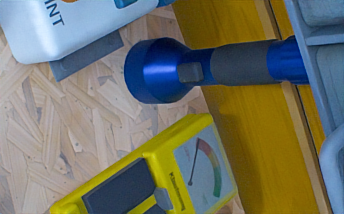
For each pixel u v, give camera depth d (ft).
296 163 1.675
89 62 1.506
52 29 1.265
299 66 1.231
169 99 1.548
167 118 1.659
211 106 1.803
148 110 1.621
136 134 1.597
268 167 1.752
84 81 1.506
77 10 1.299
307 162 1.652
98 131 1.528
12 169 1.387
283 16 1.501
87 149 1.509
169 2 1.449
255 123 1.715
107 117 1.545
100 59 1.534
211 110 1.810
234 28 1.622
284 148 1.682
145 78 1.520
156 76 1.509
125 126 1.577
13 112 1.391
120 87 1.569
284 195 1.756
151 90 1.528
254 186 1.823
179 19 1.740
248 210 1.885
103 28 1.342
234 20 1.610
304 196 1.705
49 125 1.446
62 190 1.464
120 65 1.570
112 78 1.555
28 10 1.254
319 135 1.581
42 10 1.252
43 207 1.433
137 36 1.603
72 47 1.298
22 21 1.283
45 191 1.437
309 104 1.562
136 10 1.395
